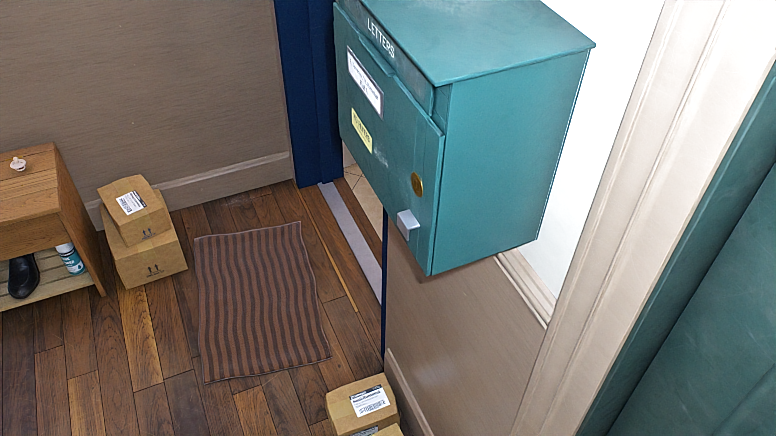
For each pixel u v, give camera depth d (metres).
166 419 1.806
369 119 0.828
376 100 0.773
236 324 2.036
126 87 2.011
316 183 2.529
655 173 0.582
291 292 2.132
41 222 1.820
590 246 0.702
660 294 0.652
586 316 0.760
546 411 0.937
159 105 2.103
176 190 2.353
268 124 2.342
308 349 1.971
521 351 0.992
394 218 0.849
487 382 1.169
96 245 2.211
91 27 1.840
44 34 1.799
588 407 0.840
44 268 2.101
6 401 1.839
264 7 2.022
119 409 1.826
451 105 0.606
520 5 0.679
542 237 0.831
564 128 0.704
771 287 0.584
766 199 0.562
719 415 0.698
